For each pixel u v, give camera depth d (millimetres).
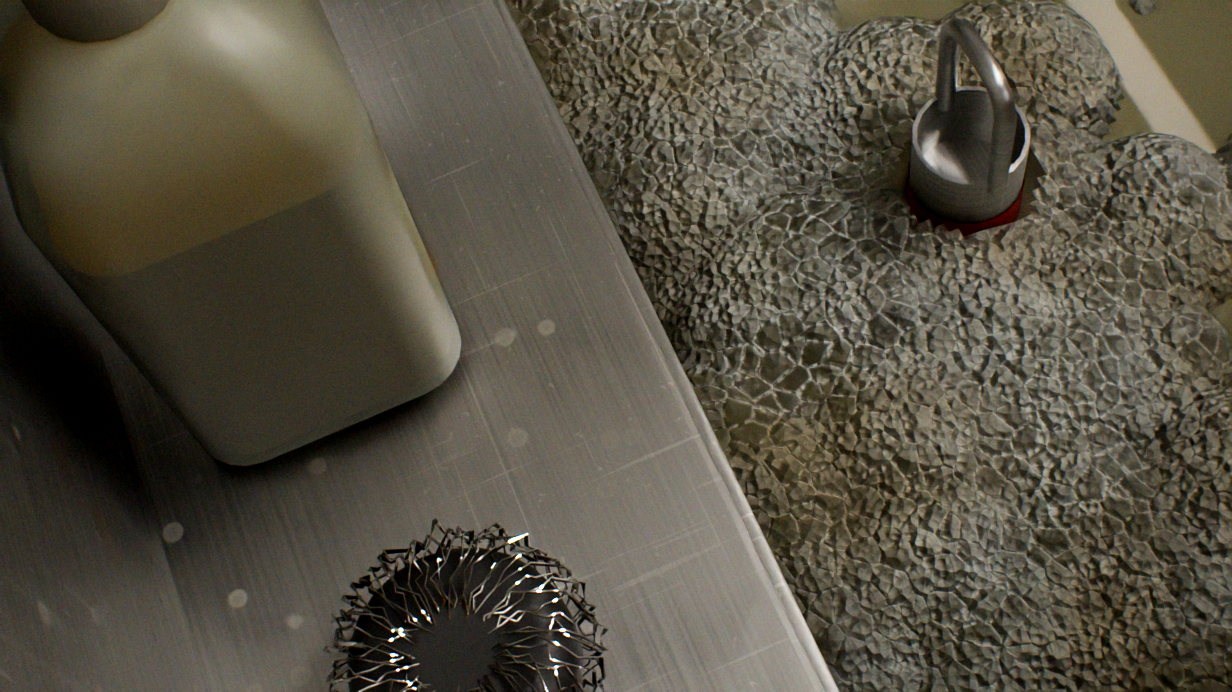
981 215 609
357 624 469
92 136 383
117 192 391
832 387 593
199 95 385
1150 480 571
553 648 457
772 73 645
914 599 562
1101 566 558
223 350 454
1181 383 587
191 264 418
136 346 443
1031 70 632
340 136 404
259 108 390
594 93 658
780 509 575
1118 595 554
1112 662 544
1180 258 603
